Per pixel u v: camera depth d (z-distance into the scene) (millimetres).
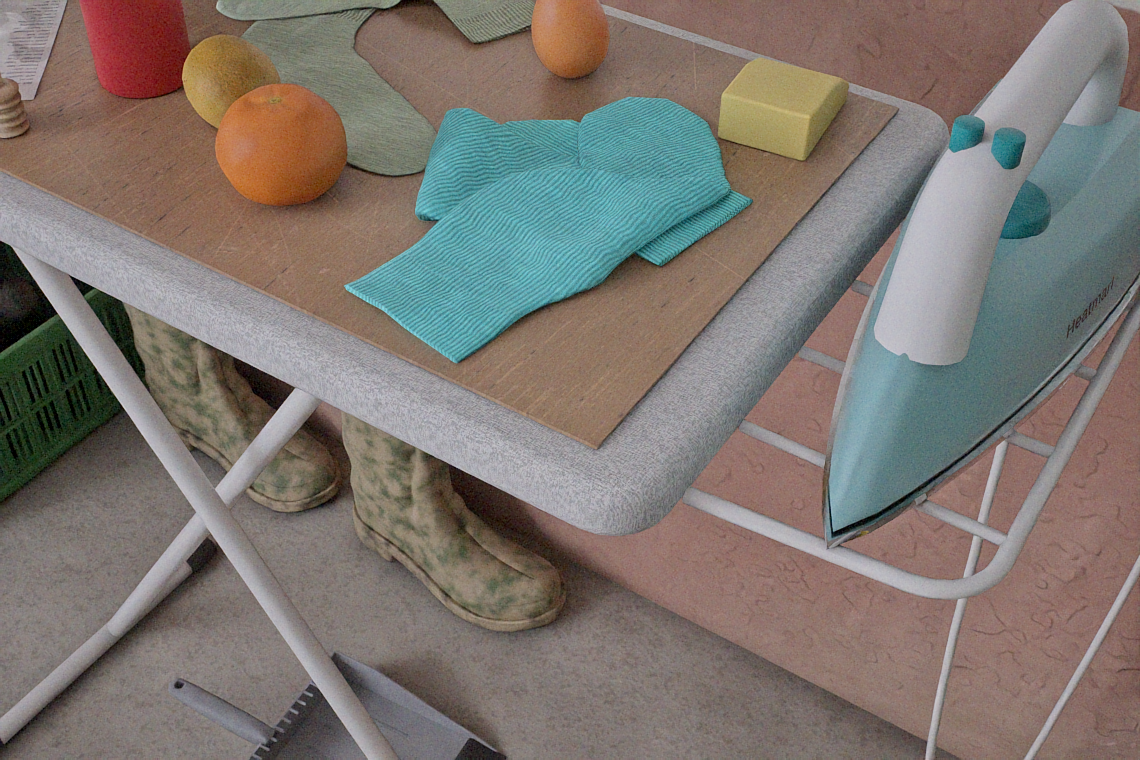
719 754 1467
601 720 1496
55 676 1500
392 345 611
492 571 1575
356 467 1590
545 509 577
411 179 706
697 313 630
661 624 1592
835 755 1467
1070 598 1247
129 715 1493
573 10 742
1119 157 634
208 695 1445
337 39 807
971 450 587
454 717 1496
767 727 1492
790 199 697
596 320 626
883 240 705
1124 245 628
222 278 650
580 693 1521
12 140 729
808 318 644
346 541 1679
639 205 660
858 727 1493
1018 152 513
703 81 781
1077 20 582
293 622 1134
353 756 1455
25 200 694
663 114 748
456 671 1541
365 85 769
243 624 1585
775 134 718
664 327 622
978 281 526
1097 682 1289
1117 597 1148
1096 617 1243
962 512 1260
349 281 644
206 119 720
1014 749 1409
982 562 1282
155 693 1515
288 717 1449
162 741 1470
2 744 1448
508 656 1556
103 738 1472
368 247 664
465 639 1573
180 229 673
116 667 1539
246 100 668
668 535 1526
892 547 1338
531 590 1561
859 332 644
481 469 583
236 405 1711
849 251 674
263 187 660
